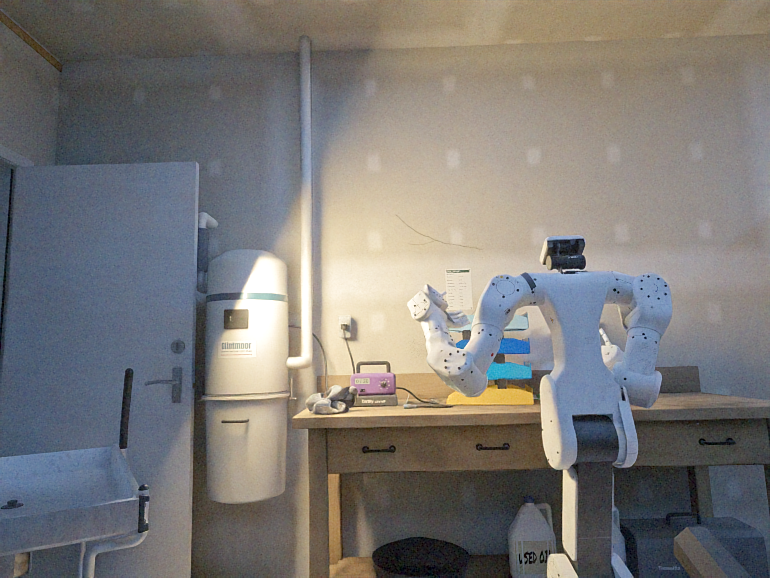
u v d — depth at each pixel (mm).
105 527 1245
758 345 2470
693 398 2133
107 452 2070
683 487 2394
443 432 1862
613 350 1826
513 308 1538
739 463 1823
